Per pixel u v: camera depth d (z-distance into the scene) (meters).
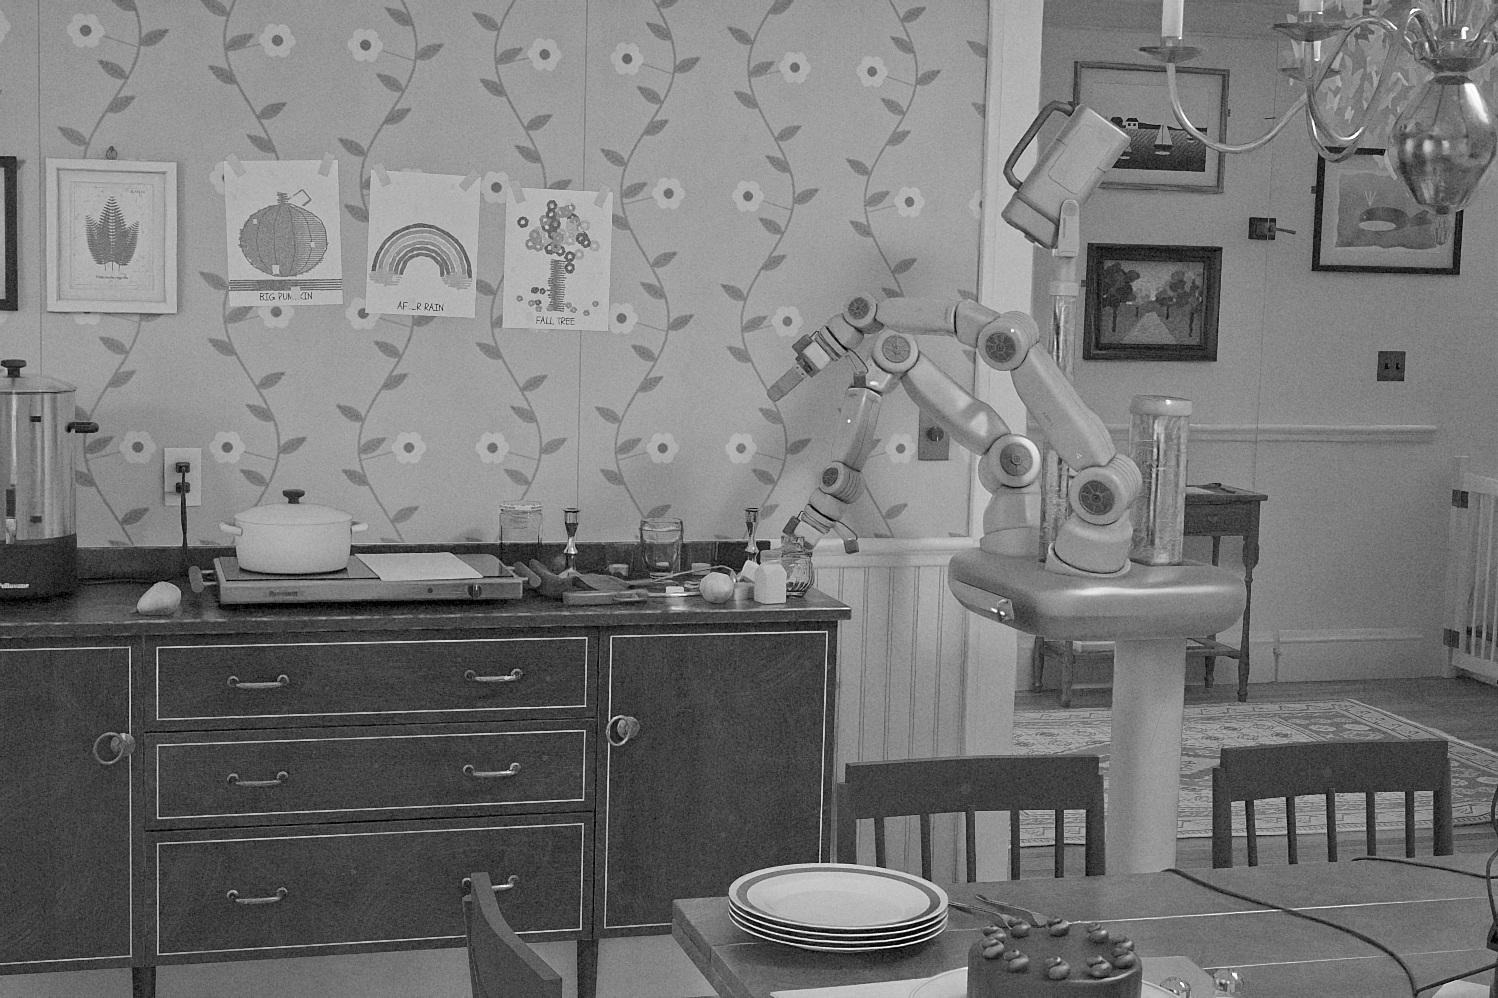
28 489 3.907
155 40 4.195
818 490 4.330
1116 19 7.864
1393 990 2.574
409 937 4.007
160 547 4.255
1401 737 7.423
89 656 3.794
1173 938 2.746
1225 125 8.056
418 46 4.332
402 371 4.395
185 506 4.224
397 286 4.372
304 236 4.311
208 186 4.252
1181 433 4.219
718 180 4.530
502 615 3.968
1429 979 2.617
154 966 3.925
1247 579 7.944
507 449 4.472
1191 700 7.993
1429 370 8.434
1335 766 3.270
